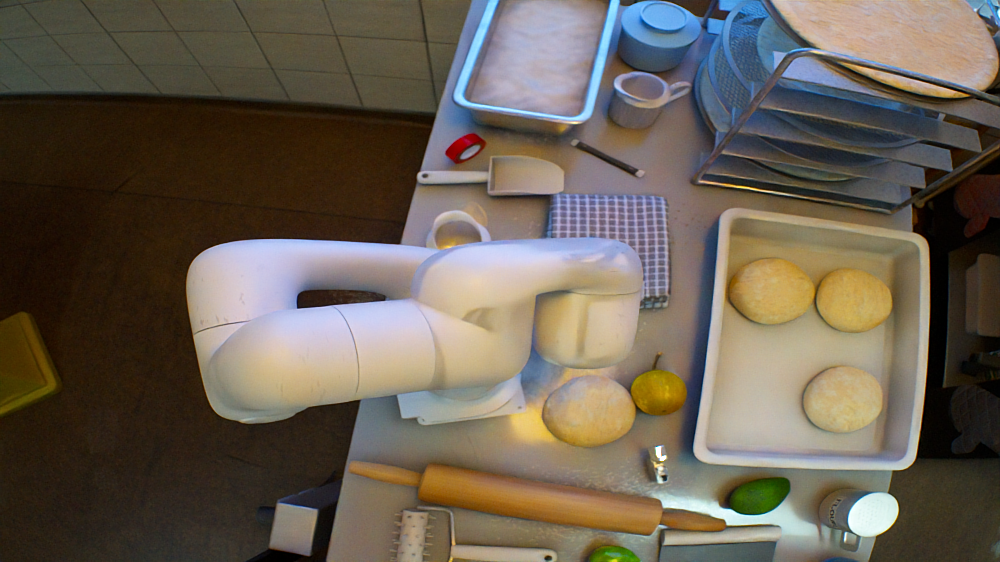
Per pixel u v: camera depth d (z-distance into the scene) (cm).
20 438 170.1
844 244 94.0
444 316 47.0
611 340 52.3
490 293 46.7
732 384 90.2
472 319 46.9
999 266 155.3
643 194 98.5
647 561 83.2
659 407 83.3
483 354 47.6
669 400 83.1
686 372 90.9
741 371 90.8
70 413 173.0
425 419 81.7
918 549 161.1
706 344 92.1
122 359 178.0
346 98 187.4
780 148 88.5
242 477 169.0
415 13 140.3
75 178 194.5
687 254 95.9
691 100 103.4
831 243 94.3
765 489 80.9
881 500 76.2
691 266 95.3
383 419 89.0
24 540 159.9
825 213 97.9
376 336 44.4
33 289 183.7
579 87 97.0
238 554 162.5
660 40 95.1
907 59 67.3
